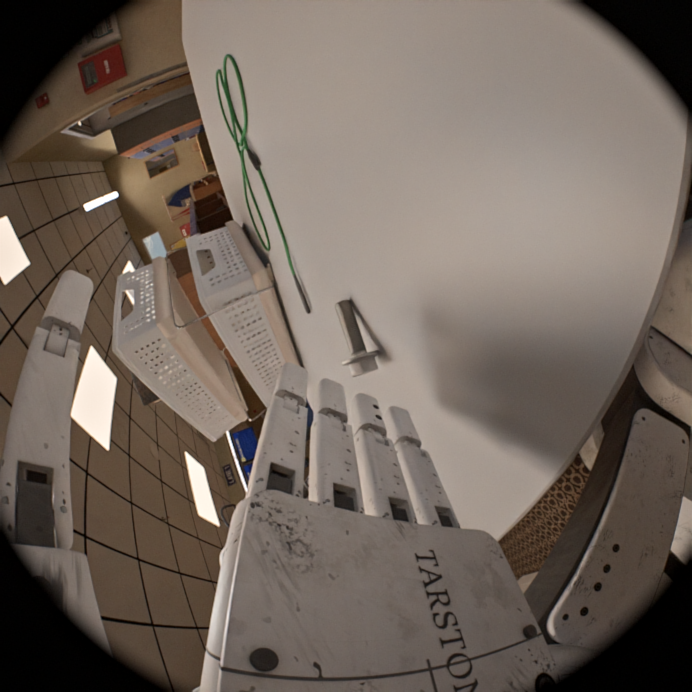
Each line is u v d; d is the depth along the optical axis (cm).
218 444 573.2
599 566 13.7
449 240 9.7
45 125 131.6
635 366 26.5
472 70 5.1
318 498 8.0
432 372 15.3
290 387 12.6
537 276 7.1
